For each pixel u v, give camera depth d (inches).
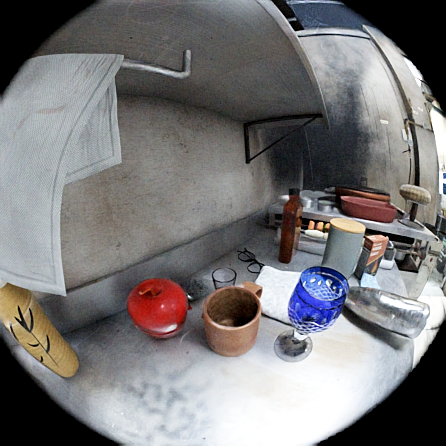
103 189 8.89
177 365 6.01
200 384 4.82
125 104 8.41
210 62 6.26
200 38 3.94
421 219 17.30
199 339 8.11
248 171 22.24
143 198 11.45
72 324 6.17
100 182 8.63
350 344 4.96
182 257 14.44
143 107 9.60
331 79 30.14
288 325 8.44
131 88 7.56
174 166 13.12
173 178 13.27
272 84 8.69
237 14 2.17
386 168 28.21
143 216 11.67
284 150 33.53
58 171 2.47
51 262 2.46
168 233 13.74
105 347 5.99
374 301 5.54
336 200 29.37
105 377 3.67
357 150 34.75
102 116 3.80
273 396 3.58
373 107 23.68
